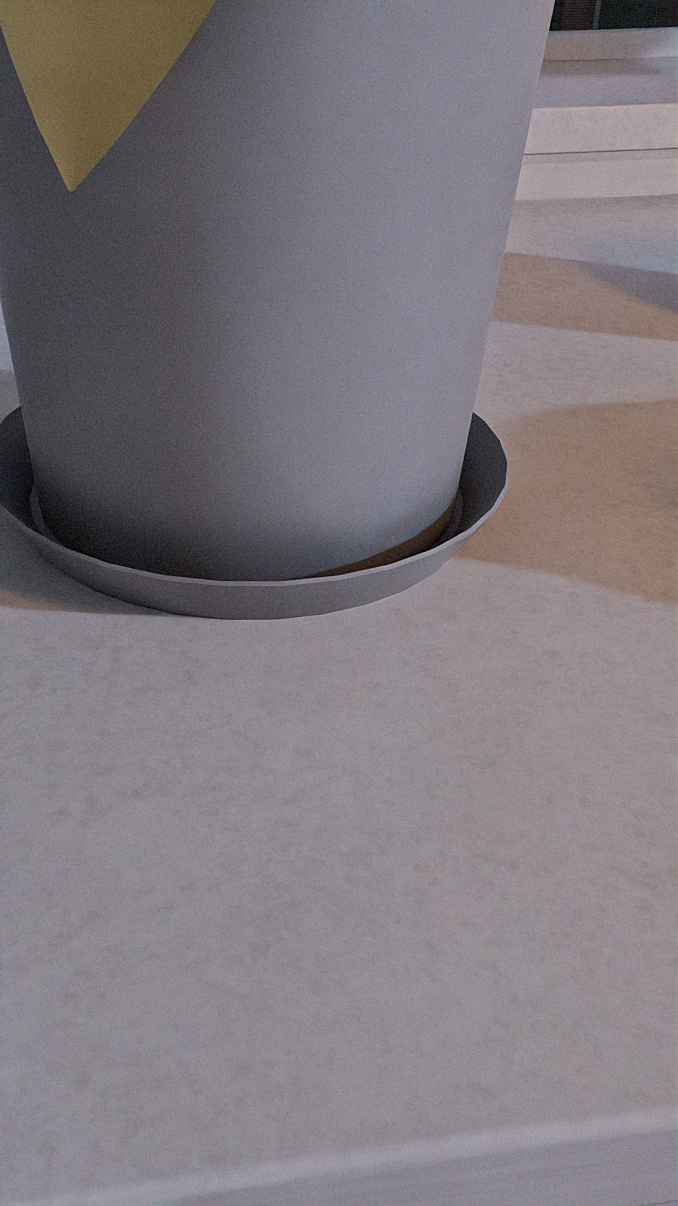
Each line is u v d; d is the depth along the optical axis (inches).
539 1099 13.40
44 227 17.92
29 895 15.37
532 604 20.56
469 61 16.92
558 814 16.72
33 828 16.25
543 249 33.73
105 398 18.81
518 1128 13.15
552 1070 13.67
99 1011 14.08
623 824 16.62
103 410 18.93
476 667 19.18
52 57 13.99
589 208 36.43
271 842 16.15
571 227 35.14
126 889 15.47
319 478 19.16
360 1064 13.64
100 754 17.38
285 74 16.06
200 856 15.93
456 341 19.36
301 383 18.25
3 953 14.68
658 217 35.91
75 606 20.15
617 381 27.38
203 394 18.28
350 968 14.62
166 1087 13.37
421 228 17.75
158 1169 12.67
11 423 23.13
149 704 18.26
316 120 16.39
